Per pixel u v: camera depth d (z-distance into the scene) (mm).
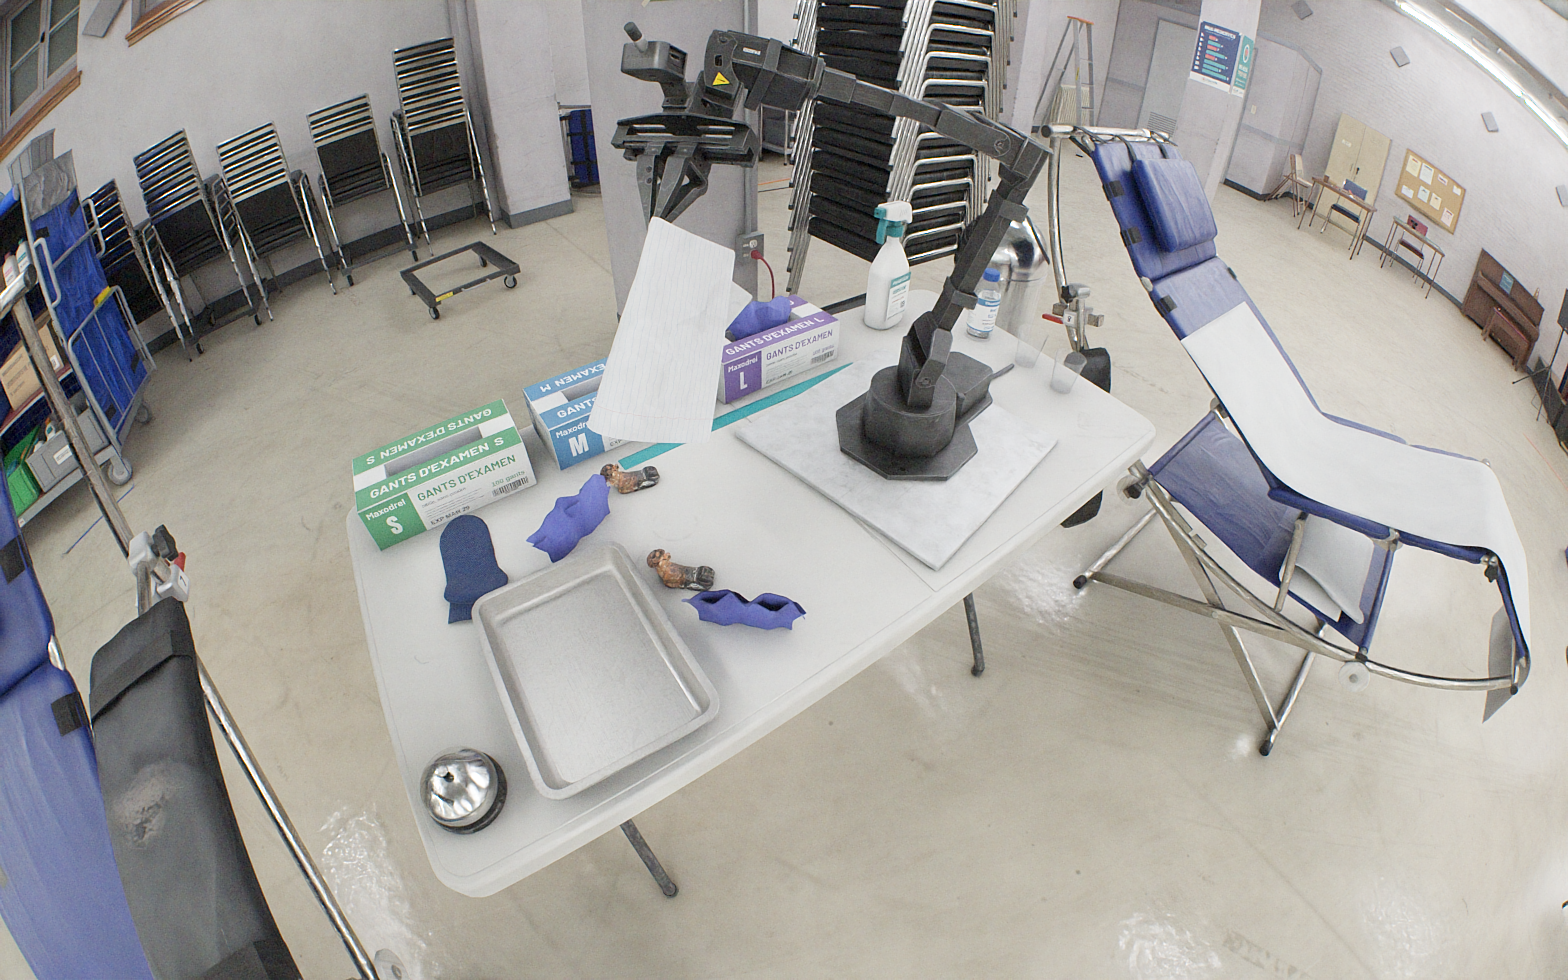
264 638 1405
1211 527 1281
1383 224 5701
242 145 2162
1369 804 1045
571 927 995
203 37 1842
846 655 631
